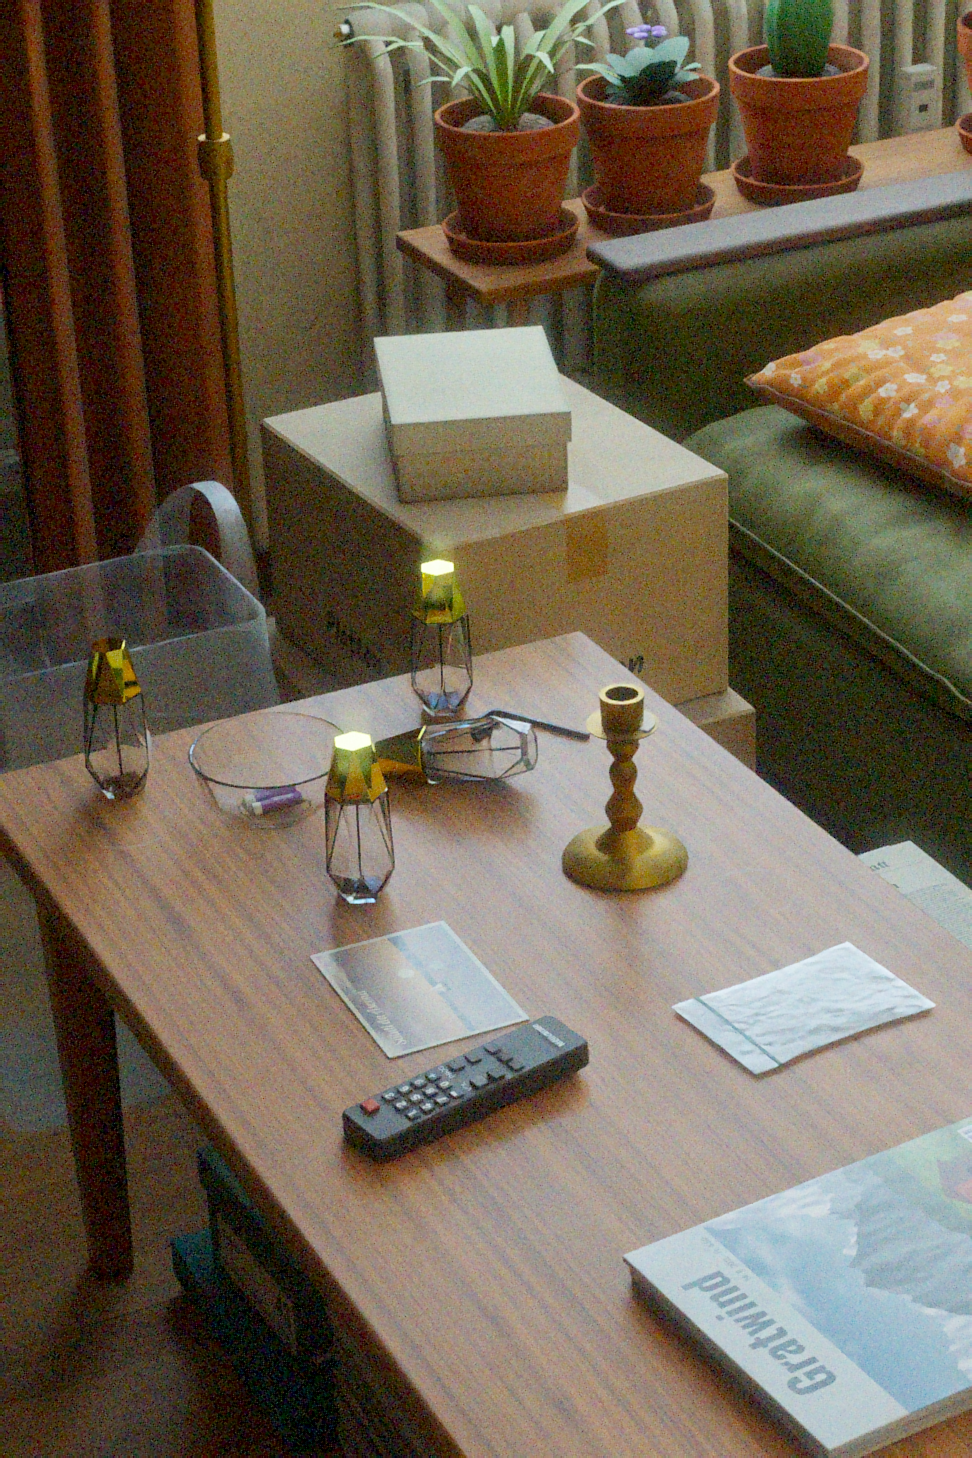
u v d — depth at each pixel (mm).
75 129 3374
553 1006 2179
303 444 2942
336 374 3811
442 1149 2033
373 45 3539
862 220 3289
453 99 3593
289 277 3730
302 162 3677
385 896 2320
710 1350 1838
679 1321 1864
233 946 2265
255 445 3802
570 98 3654
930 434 2950
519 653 2670
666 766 2482
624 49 3804
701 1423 1787
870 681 2980
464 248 3371
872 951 2227
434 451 2785
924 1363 1795
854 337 3139
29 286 3406
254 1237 2482
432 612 2526
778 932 2255
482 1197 1985
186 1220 2747
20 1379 2563
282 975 2228
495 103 3317
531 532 2763
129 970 2242
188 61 3354
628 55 3447
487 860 2361
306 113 3654
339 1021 2172
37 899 2377
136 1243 2720
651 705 2576
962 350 3056
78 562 3538
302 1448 2450
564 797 2444
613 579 2828
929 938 2240
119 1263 2675
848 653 3022
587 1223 1957
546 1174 2005
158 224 3446
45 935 2534
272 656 3051
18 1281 2679
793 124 3455
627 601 2846
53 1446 2489
